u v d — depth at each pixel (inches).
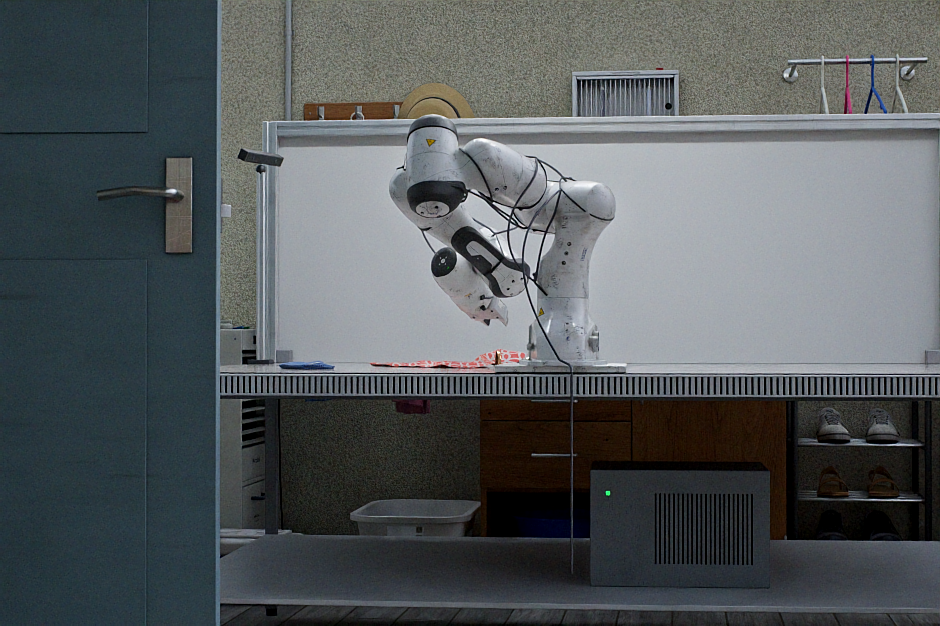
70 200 102.28
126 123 102.18
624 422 192.07
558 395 131.83
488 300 147.92
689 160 179.11
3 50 102.43
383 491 215.61
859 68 208.94
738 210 178.49
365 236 182.46
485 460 194.02
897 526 207.30
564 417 192.95
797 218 177.85
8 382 102.04
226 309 218.71
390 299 182.05
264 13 218.81
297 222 183.24
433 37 215.89
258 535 189.89
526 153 180.87
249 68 218.92
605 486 143.63
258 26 218.88
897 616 180.11
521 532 199.84
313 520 216.71
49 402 101.96
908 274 176.58
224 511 200.27
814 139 177.83
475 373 133.77
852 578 147.76
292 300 183.13
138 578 101.64
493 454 193.91
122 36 102.29
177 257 102.07
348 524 216.11
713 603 134.26
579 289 137.20
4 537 101.86
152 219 102.15
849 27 209.19
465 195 131.72
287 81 217.40
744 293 178.26
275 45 218.54
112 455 101.81
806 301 177.59
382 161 182.43
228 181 219.00
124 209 102.20
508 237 132.60
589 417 192.58
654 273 179.26
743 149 178.56
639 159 179.64
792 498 196.73
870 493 197.50
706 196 178.86
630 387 131.32
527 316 180.53
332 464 216.53
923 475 207.02
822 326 177.38
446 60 215.62
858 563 157.47
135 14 102.29
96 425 101.87
